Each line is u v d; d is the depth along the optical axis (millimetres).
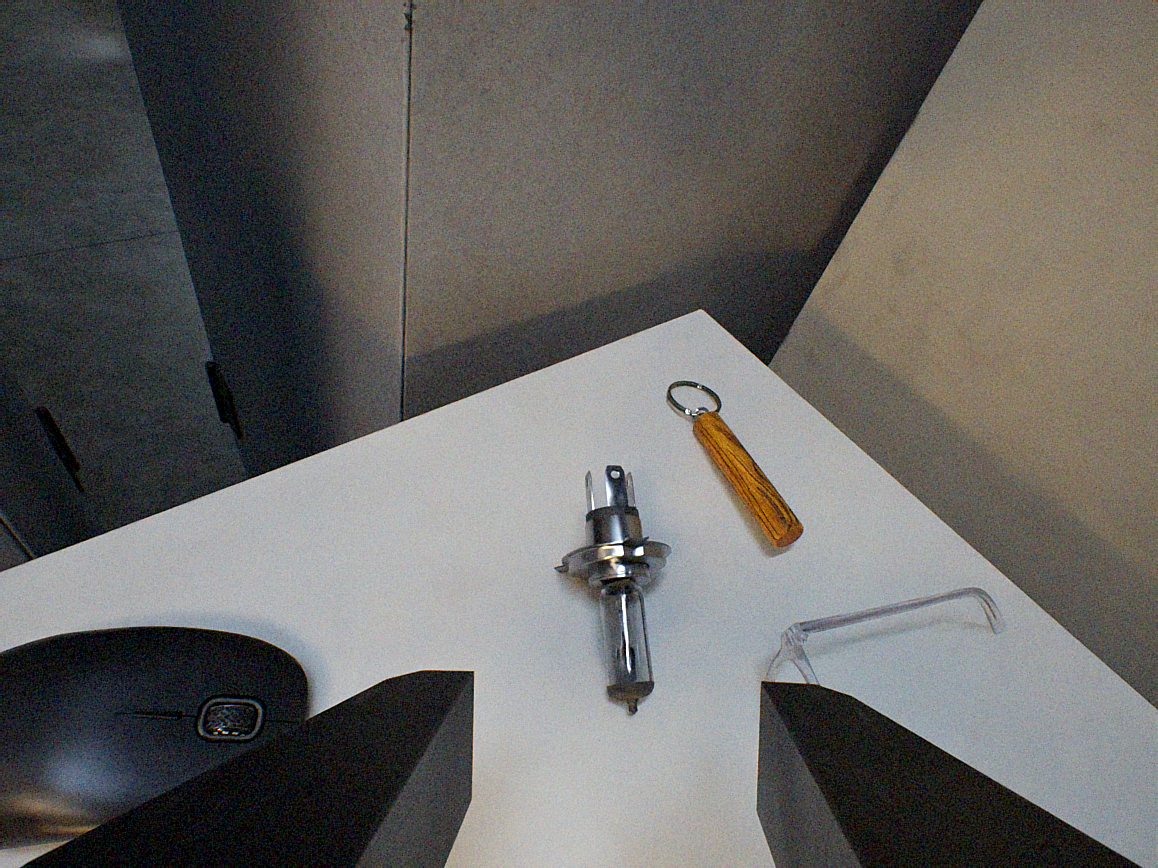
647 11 293
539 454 310
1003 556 452
